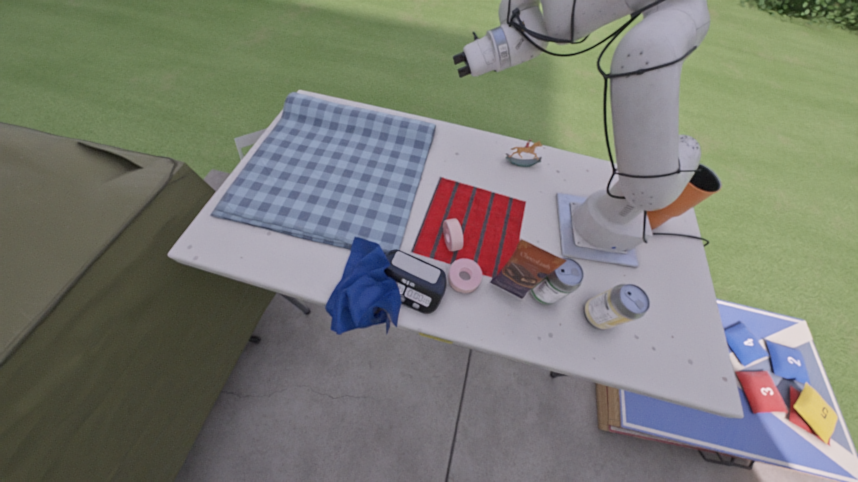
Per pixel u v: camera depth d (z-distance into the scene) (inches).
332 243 25.26
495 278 23.25
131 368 25.05
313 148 30.56
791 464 38.11
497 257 25.72
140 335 25.27
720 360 22.42
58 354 19.73
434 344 49.11
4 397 17.46
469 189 29.37
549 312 23.59
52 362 19.49
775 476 42.14
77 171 20.78
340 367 46.39
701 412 40.83
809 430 39.73
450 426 43.29
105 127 72.73
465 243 26.22
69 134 70.84
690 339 23.13
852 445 39.63
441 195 28.77
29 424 18.93
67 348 20.17
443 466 40.76
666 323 23.69
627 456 42.56
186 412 31.71
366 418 43.12
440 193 28.89
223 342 35.07
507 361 48.44
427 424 43.24
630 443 43.42
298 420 42.40
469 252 25.82
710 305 24.74
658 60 13.04
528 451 42.25
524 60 22.03
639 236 23.97
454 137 33.06
